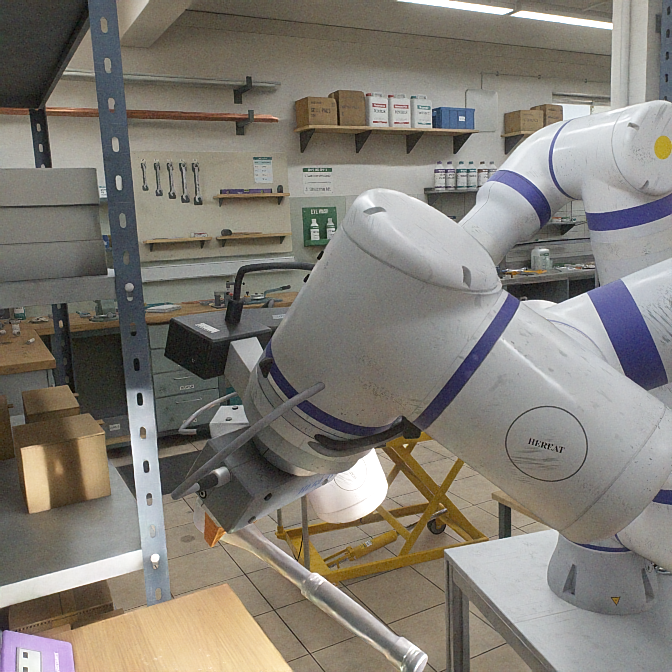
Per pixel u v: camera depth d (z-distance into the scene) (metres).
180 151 4.652
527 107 6.118
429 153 5.671
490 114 5.892
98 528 1.059
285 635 2.330
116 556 0.966
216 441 0.449
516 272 5.748
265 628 2.375
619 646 1.110
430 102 5.382
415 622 2.371
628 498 0.358
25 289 0.866
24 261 0.912
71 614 1.239
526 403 0.364
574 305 0.503
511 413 0.366
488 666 2.123
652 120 0.848
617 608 1.193
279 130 5.008
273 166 4.989
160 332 4.176
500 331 0.373
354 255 0.375
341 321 0.384
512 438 0.368
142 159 4.535
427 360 0.373
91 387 4.591
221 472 0.432
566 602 1.241
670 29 1.555
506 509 2.297
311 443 0.419
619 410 0.366
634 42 1.618
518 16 5.005
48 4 1.000
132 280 0.925
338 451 0.419
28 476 1.116
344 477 0.795
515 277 5.552
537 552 1.427
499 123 5.987
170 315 4.164
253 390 0.439
